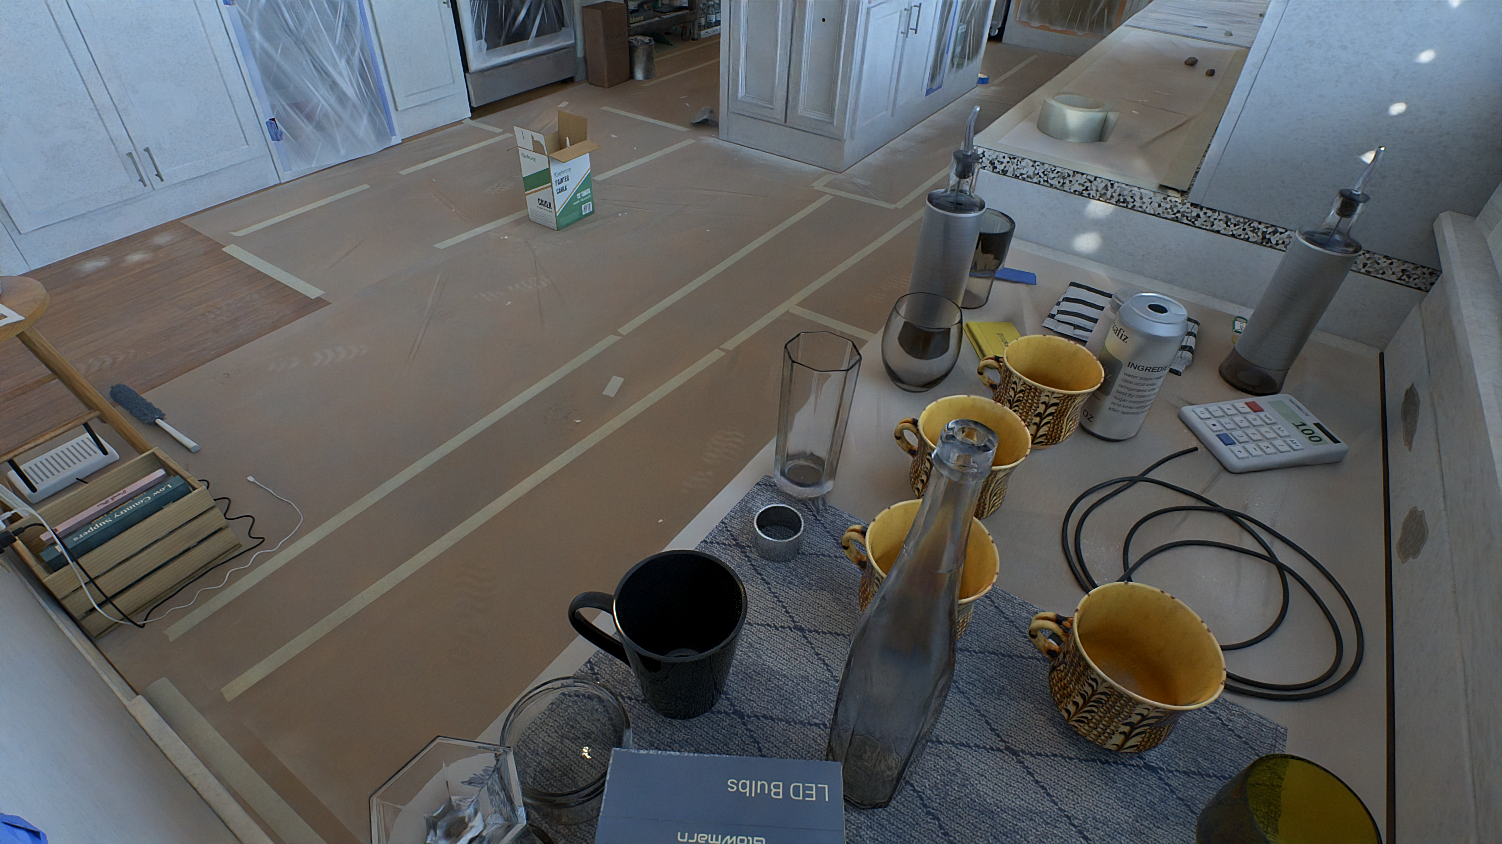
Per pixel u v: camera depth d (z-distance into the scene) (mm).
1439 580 583
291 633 1466
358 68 3098
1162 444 798
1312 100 871
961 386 864
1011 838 483
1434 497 652
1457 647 521
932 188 3291
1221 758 530
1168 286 1069
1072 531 697
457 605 1533
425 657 1438
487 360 2187
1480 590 523
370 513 1717
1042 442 757
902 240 2886
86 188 2531
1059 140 1169
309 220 2845
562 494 1786
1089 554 676
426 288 2485
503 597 1553
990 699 561
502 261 2643
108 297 2384
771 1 3138
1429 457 697
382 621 1496
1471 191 829
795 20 3114
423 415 1988
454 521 1709
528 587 1575
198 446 1847
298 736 1305
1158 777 518
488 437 1933
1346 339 979
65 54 2342
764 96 3402
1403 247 895
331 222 2837
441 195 3053
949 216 783
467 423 1970
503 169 3281
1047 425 744
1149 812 499
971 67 4333
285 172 3097
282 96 2954
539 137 2611
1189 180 1063
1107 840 484
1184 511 722
